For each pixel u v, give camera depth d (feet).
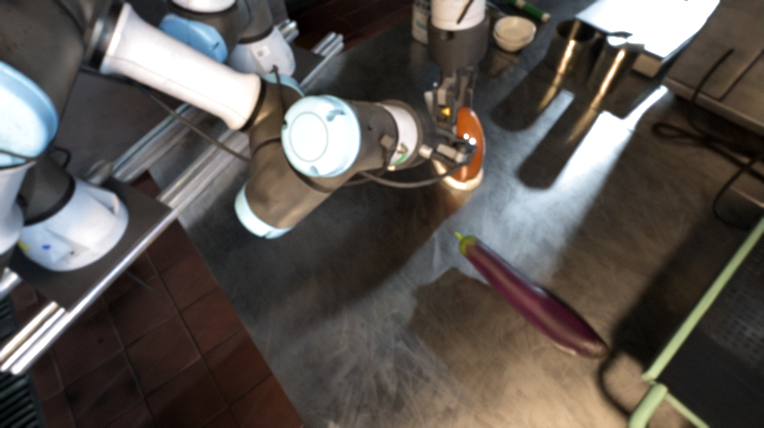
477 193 1.987
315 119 0.933
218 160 2.081
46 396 4.116
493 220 1.890
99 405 4.047
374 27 7.893
